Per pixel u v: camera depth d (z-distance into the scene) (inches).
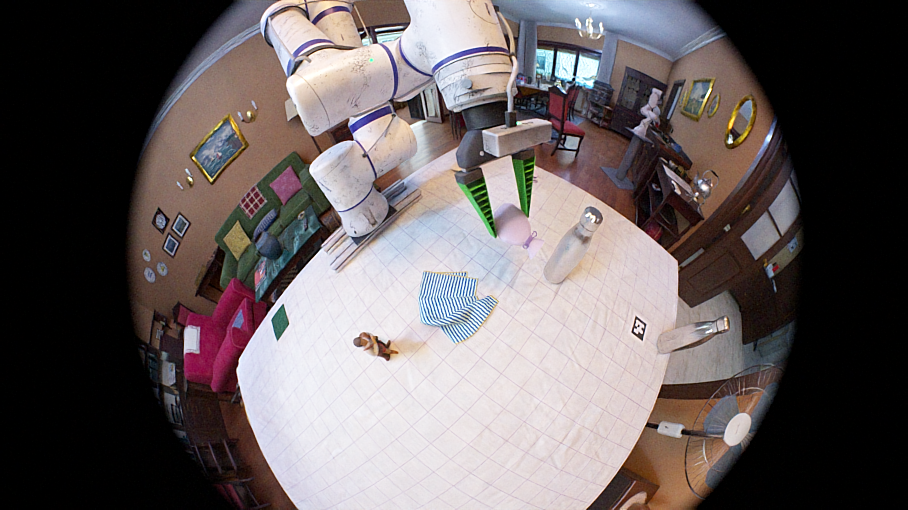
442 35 3.61
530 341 15.69
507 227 11.60
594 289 17.59
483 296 18.61
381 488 6.88
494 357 15.24
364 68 4.71
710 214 19.73
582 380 12.66
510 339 16.03
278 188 56.20
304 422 10.00
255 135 37.33
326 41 3.39
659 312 14.21
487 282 19.39
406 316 17.93
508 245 21.65
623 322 14.88
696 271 28.06
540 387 13.11
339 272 21.36
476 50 4.04
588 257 19.85
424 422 11.97
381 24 43.18
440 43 3.93
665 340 10.85
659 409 13.89
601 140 109.19
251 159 42.07
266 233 35.01
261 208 54.22
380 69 5.23
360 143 15.77
